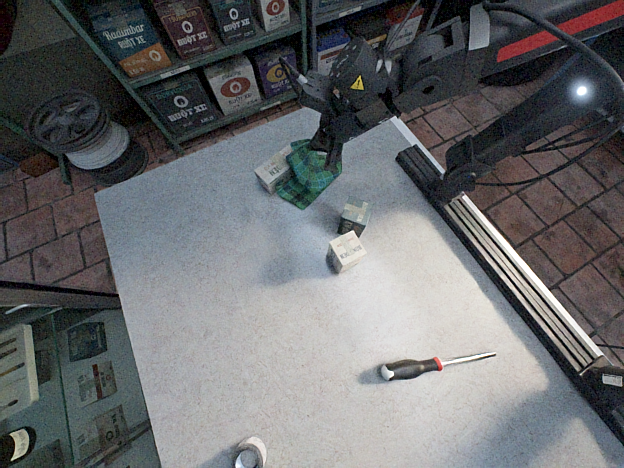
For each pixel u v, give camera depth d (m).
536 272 1.286
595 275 1.280
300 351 0.469
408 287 0.512
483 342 0.474
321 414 0.433
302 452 0.414
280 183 0.571
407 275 0.521
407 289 0.510
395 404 0.438
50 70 1.217
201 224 0.563
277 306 0.498
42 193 1.455
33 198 1.443
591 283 1.265
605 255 1.319
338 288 0.511
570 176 1.497
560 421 0.429
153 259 0.533
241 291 0.509
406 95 0.296
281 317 0.491
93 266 1.297
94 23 0.937
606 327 1.190
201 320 0.489
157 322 0.487
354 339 0.476
